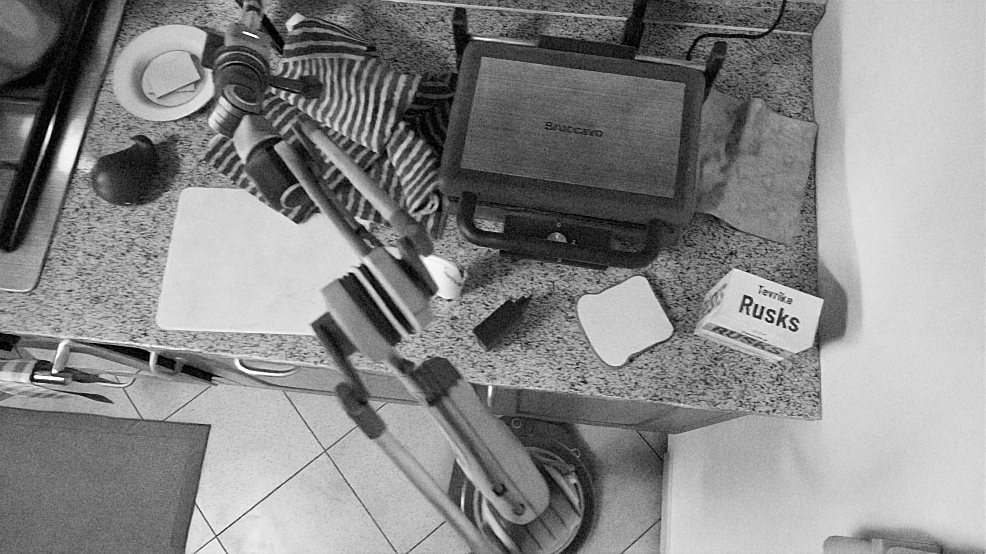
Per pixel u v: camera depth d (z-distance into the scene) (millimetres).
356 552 1668
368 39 978
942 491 611
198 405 1779
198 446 1744
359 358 898
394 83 895
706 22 1033
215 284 922
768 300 789
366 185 566
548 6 1038
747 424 1146
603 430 1744
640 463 1719
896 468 687
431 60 1030
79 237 955
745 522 1108
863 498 746
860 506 750
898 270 721
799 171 953
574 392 882
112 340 911
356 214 943
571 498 681
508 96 876
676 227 842
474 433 594
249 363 1225
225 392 1788
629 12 1031
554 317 910
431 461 1728
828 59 962
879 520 709
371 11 1057
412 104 927
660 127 859
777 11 993
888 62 789
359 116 939
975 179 609
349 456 1735
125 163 921
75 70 1028
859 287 803
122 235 955
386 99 904
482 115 868
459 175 846
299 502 1705
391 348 515
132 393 1792
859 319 795
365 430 506
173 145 995
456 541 1672
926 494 634
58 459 1741
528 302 872
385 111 911
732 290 793
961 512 582
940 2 694
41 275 940
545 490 665
